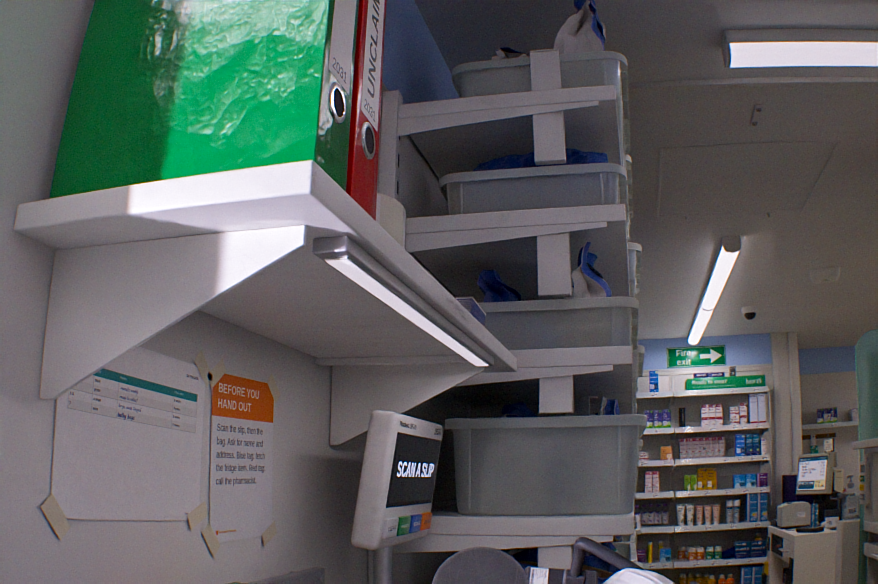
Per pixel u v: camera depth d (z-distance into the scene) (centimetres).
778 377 501.0
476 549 26.0
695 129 207.7
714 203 265.4
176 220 44.7
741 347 515.8
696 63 172.1
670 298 412.0
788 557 366.1
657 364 529.7
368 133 51.3
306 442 93.0
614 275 143.8
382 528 84.5
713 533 486.9
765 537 478.6
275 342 86.5
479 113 123.5
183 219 44.5
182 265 47.2
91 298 48.7
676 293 400.5
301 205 42.3
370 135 51.7
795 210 267.3
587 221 114.4
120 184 46.1
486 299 124.3
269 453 82.8
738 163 229.1
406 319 72.5
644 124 206.8
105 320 47.9
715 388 488.3
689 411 512.5
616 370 114.2
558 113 120.4
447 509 131.7
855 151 212.1
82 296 49.0
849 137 203.0
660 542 480.4
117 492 55.9
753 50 153.9
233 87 45.3
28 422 47.0
